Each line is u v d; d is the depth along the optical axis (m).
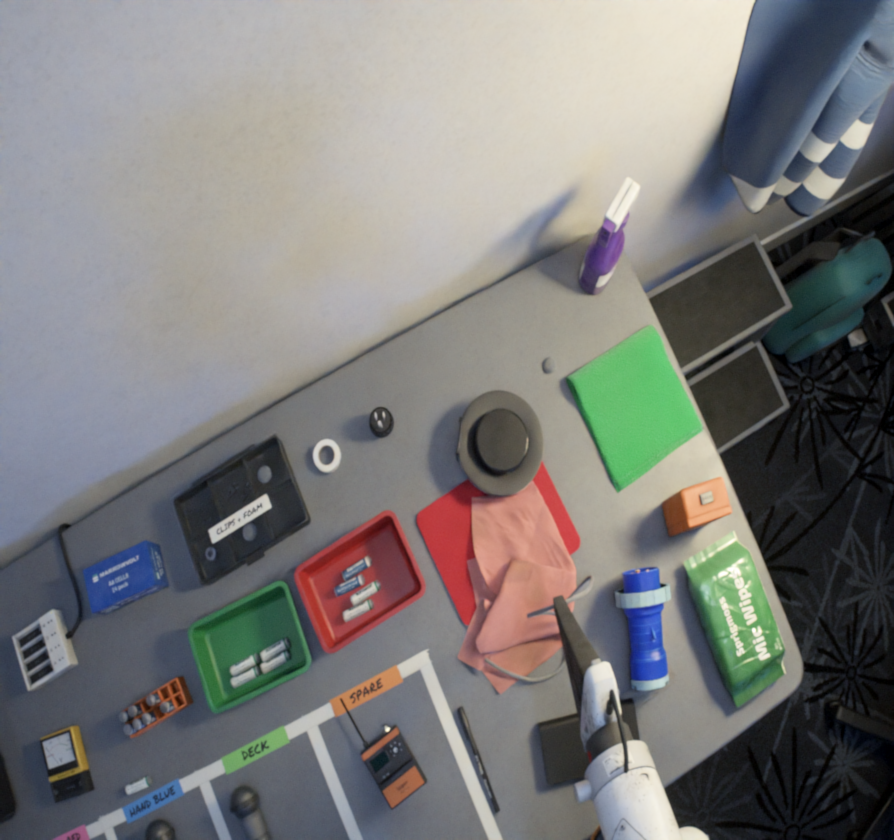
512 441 1.046
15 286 0.583
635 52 0.790
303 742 1.005
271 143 0.629
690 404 1.107
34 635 1.010
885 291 1.957
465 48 0.650
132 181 0.568
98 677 1.019
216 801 0.983
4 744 0.991
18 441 0.804
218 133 0.580
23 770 0.984
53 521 1.062
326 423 1.105
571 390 1.114
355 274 0.931
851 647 1.739
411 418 1.107
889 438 1.860
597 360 1.112
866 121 0.900
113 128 0.506
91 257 0.617
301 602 1.048
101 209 0.573
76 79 0.446
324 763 0.998
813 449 1.854
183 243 0.682
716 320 1.505
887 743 1.680
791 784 1.666
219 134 0.582
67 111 0.464
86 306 0.673
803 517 1.815
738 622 0.989
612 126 0.925
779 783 1.668
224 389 1.013
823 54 0.817
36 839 0.960
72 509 1.065
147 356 0.821
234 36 0.499
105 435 0.926
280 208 0.723
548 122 0.841
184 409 0.996
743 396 1.677
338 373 1.122
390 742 0.981
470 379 1.120
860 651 1.736
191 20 0.463
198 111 0.545
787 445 1.856
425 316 1.173
